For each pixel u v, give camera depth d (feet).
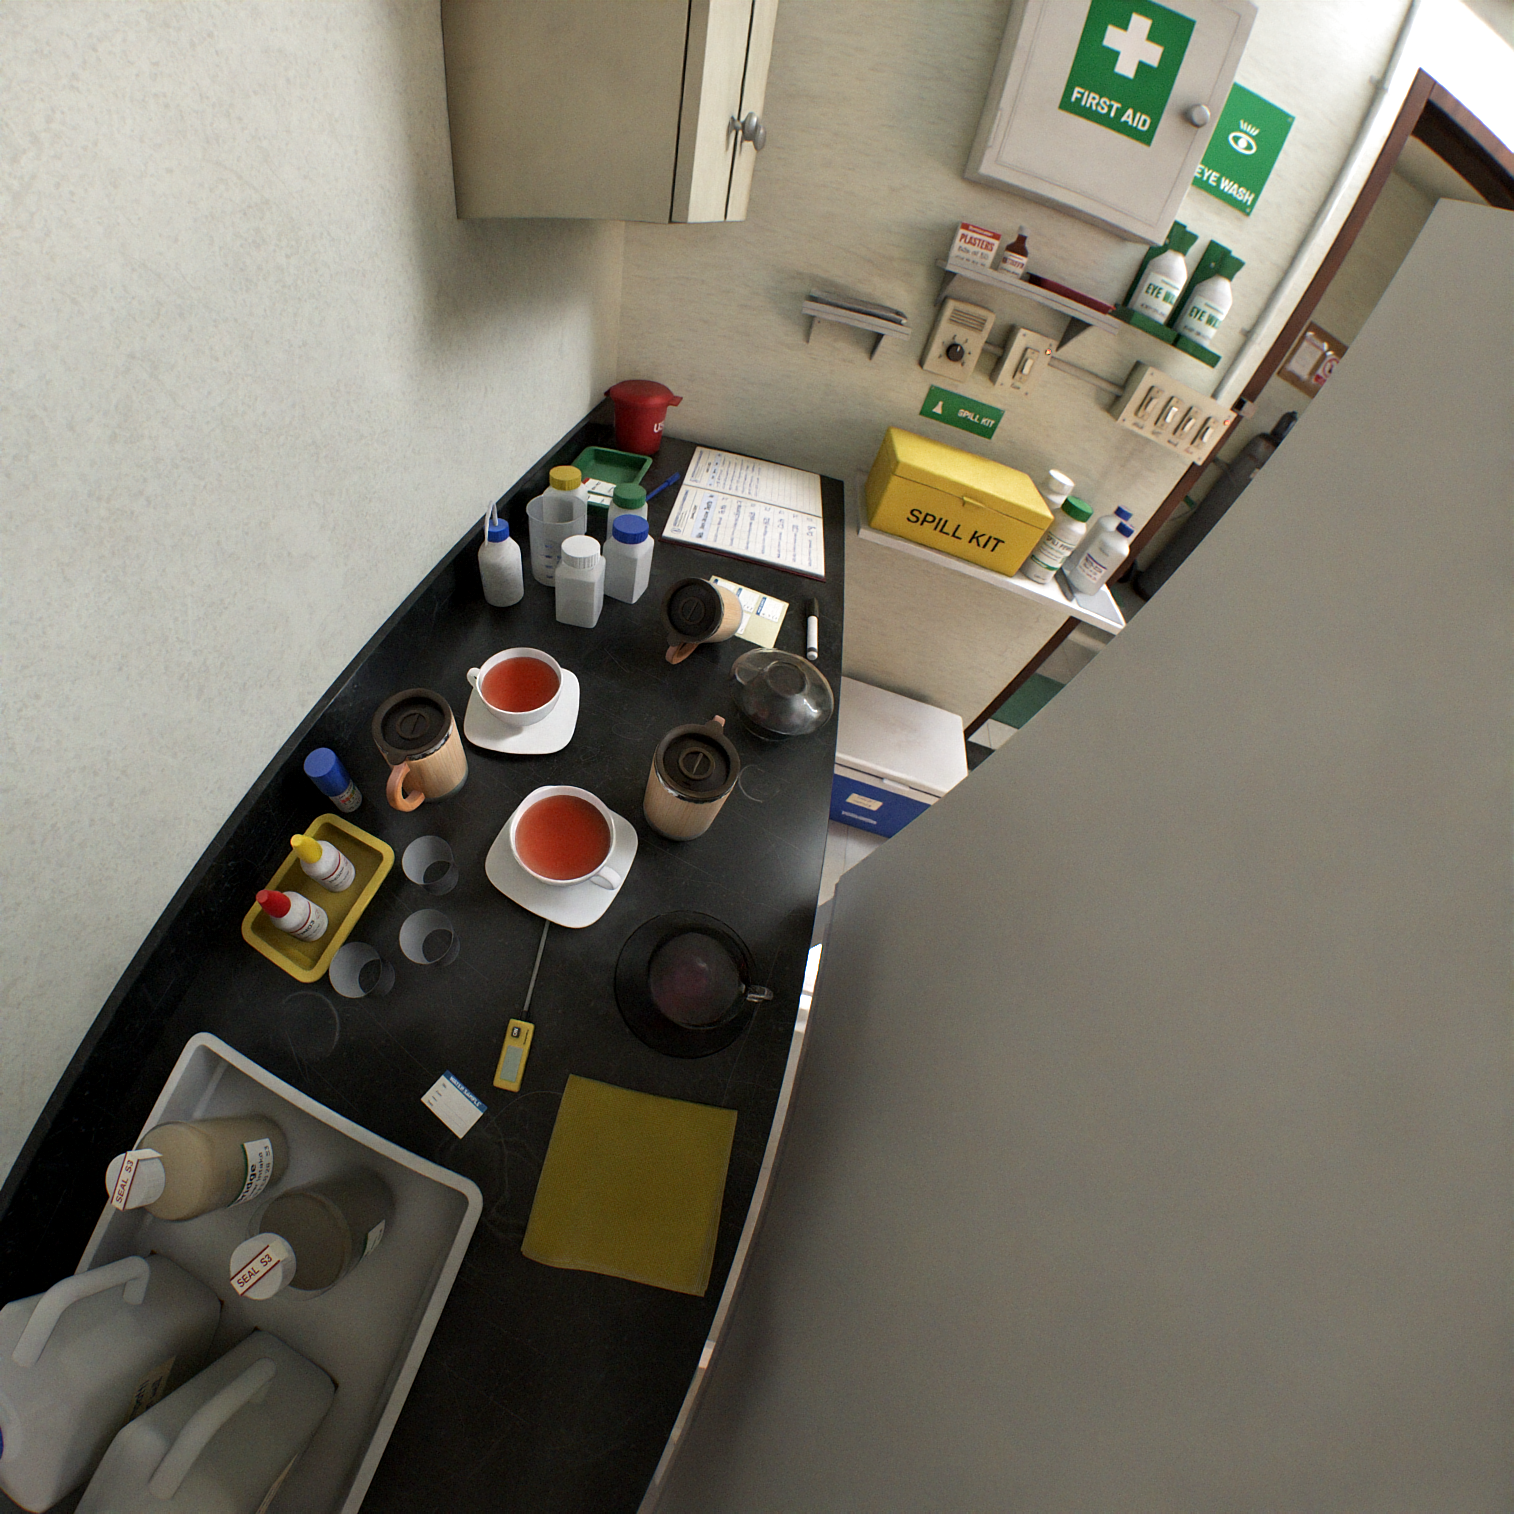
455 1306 0.910
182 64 0.506
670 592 2.069
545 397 2.696
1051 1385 0.311
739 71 1.178
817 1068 1.611
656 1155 1.167
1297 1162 0.223
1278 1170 0.239
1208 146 1.021
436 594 2.248
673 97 0.992
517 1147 1.184
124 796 1.090
